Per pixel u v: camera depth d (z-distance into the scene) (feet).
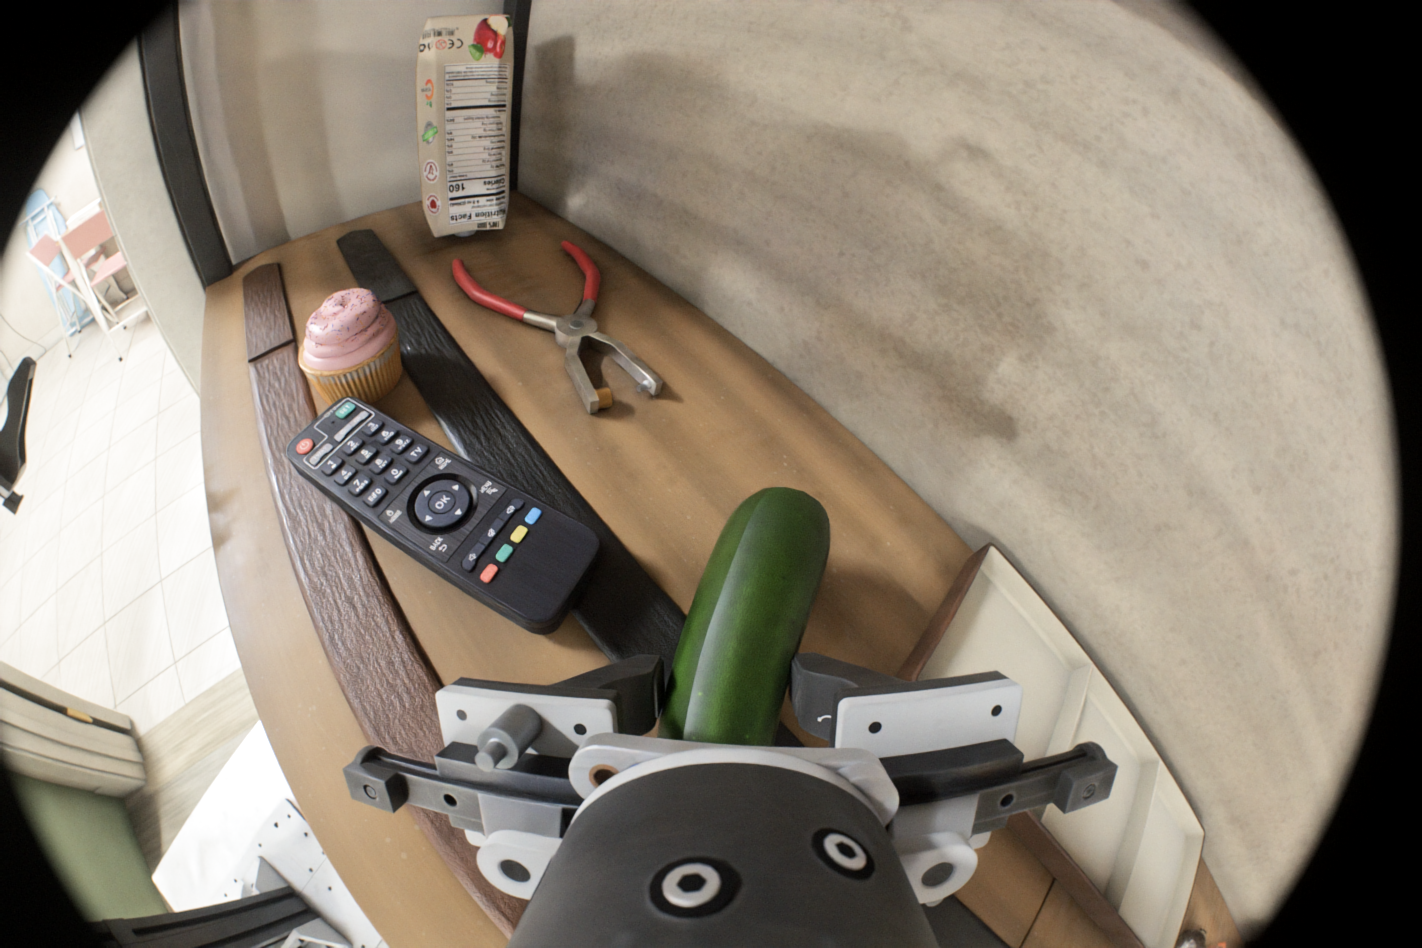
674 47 0.695
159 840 1.480
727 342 1.042
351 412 0.618
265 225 0.944
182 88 0.354
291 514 0.562
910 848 0.177
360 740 0.436
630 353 0.883
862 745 0.260
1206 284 0.306
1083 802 0.195
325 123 0.841
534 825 0.227
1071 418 0.578
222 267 0.829
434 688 0.494
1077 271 0.461
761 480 0.812
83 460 2.769
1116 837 0.498
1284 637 0.315
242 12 0.344
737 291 0.995
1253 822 0.338
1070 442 0.596
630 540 0.685
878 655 0.661
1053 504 0.666
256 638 0.455
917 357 0.756
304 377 0.713
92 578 2.264
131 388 3.555
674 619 0.623
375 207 1.211
